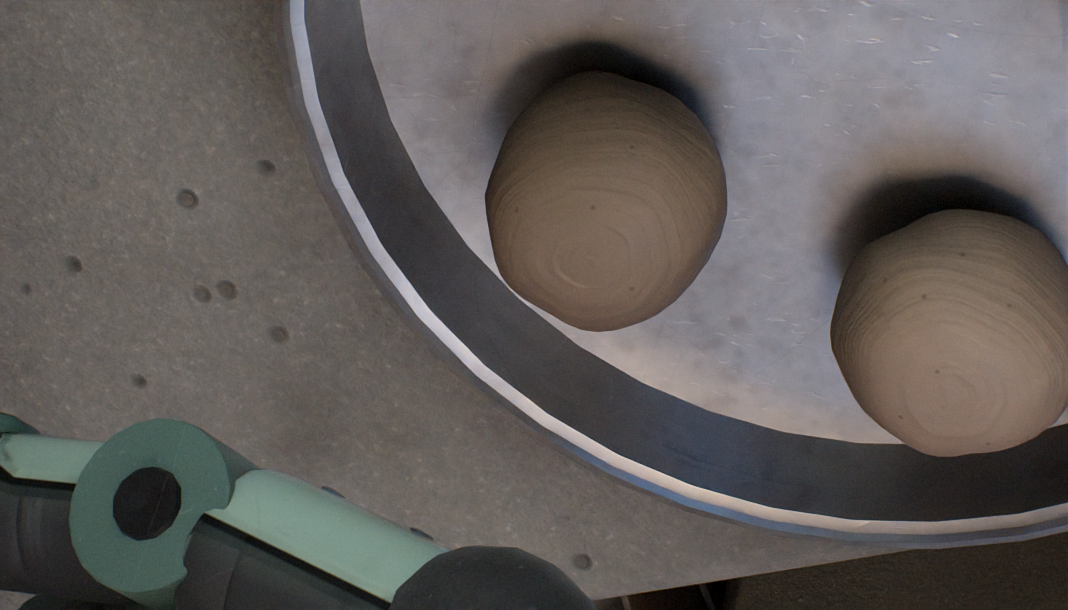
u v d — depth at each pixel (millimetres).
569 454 440
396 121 429
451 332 432
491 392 436
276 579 178
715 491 442
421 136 430
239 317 464
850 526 440
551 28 414
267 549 180
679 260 396
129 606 206
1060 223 418
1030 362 394
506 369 437
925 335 393
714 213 398
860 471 447
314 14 404
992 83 405
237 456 189
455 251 439
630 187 389
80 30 434
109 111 442
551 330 448
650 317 407
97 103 442
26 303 471
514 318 444
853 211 423
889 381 399
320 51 407
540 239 395
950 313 392
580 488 473
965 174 416
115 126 444
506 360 438
